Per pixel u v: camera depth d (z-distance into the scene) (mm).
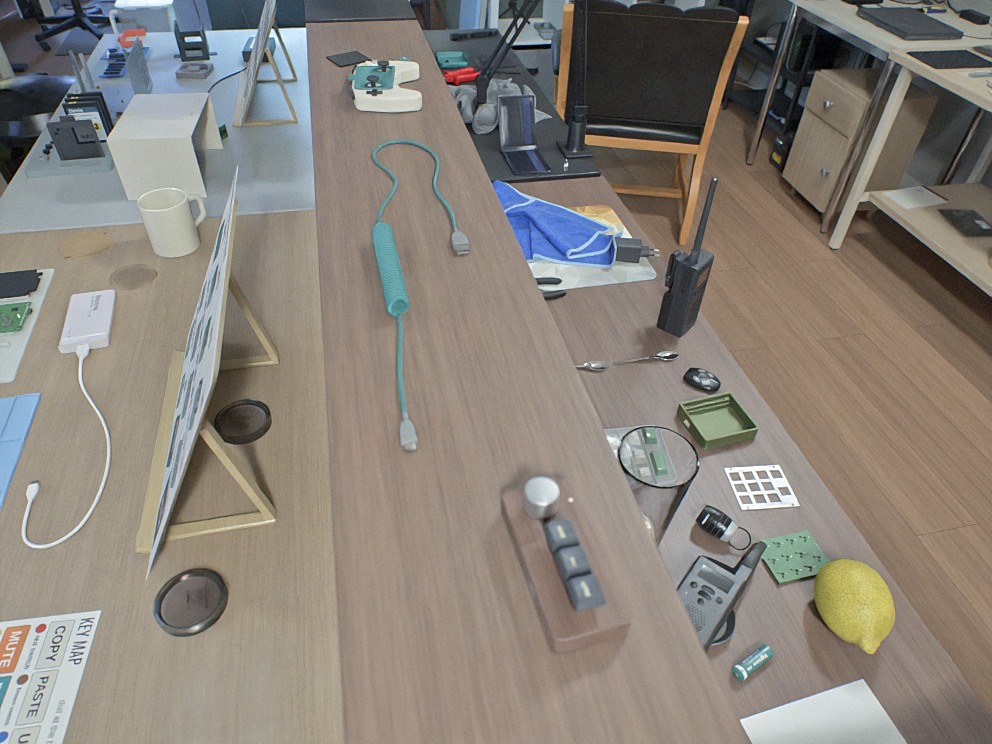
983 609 1615
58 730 634
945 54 2280
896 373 2235
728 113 3836
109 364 1006
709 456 938
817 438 2007
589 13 2152
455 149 849
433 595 401
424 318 596
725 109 3868
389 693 359
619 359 1082
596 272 1258
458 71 1963
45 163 1436
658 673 372
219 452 715
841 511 876
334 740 636
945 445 2004
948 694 707
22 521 801
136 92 1631
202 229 1290
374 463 474
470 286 634
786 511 873
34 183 1400
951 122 2857
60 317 1083
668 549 825
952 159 2799
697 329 1146
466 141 868
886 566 1693
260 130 1626
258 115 1691
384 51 1113
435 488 459
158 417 931
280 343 1053
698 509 871
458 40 2240
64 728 636
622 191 2894
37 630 704
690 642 385
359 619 389
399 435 494
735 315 2440
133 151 1300
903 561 1706
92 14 4452
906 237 2886
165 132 1310
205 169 1470
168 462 819
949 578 1674
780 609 772
